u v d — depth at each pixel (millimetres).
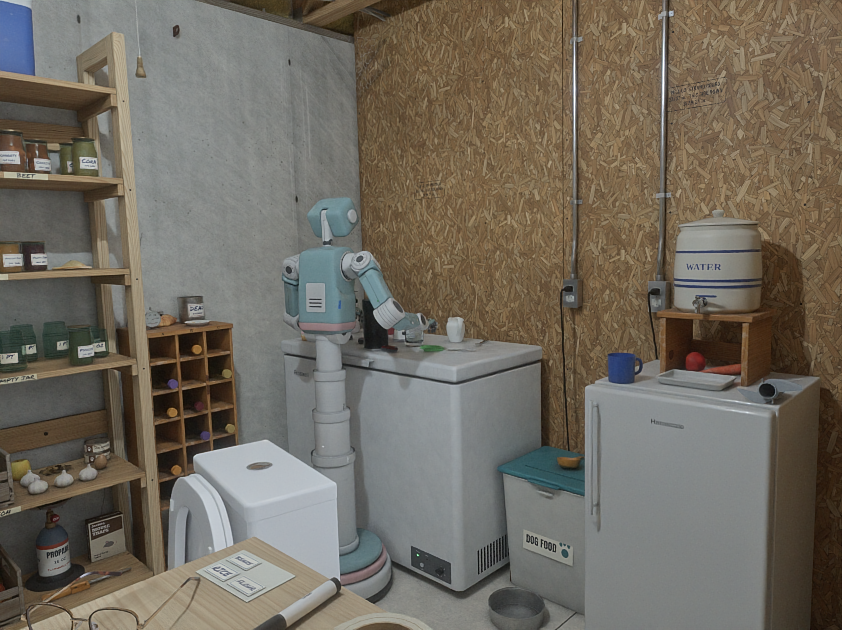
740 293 1758
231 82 2714
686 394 1684
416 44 2892
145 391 2159
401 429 2308
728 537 1579
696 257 1795
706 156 2049
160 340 2412
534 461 2296
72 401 2325
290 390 2802
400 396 2295
